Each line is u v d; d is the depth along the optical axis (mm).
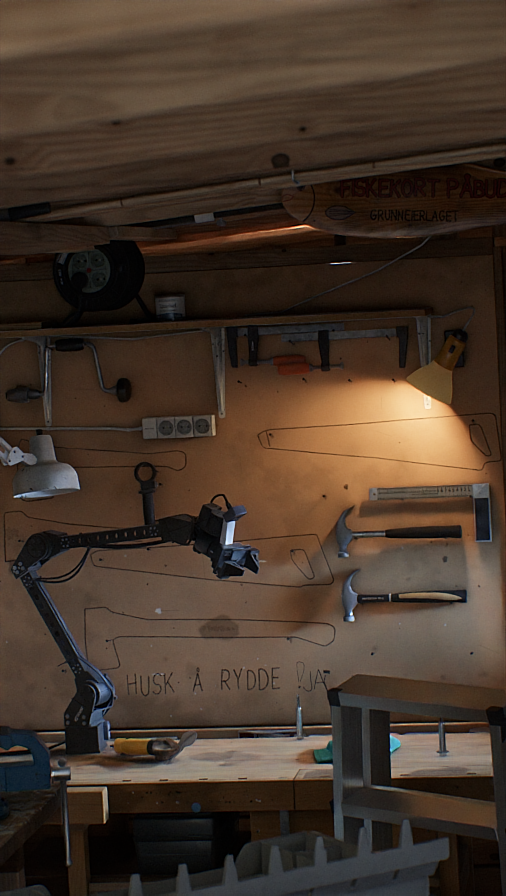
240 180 4279
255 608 6117
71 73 2332
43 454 5839
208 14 1645
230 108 2974
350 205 4917
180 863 5579
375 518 6049
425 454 6016
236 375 6076
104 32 1657
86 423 6148
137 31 1656
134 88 2324
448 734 5876
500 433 5981
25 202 3700
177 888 3421
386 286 5996
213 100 2313
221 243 7660
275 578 6103
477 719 4484
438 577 6036
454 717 4524
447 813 4580
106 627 6184
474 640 6035
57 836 6265
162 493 6131
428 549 6034
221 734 6106
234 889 3469
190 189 4276
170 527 5722
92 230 4872
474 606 6027
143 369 6113
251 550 5666
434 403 6001
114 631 6182
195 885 3924
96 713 5905
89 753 5888
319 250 6017
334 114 2954
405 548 6043
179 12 1648
